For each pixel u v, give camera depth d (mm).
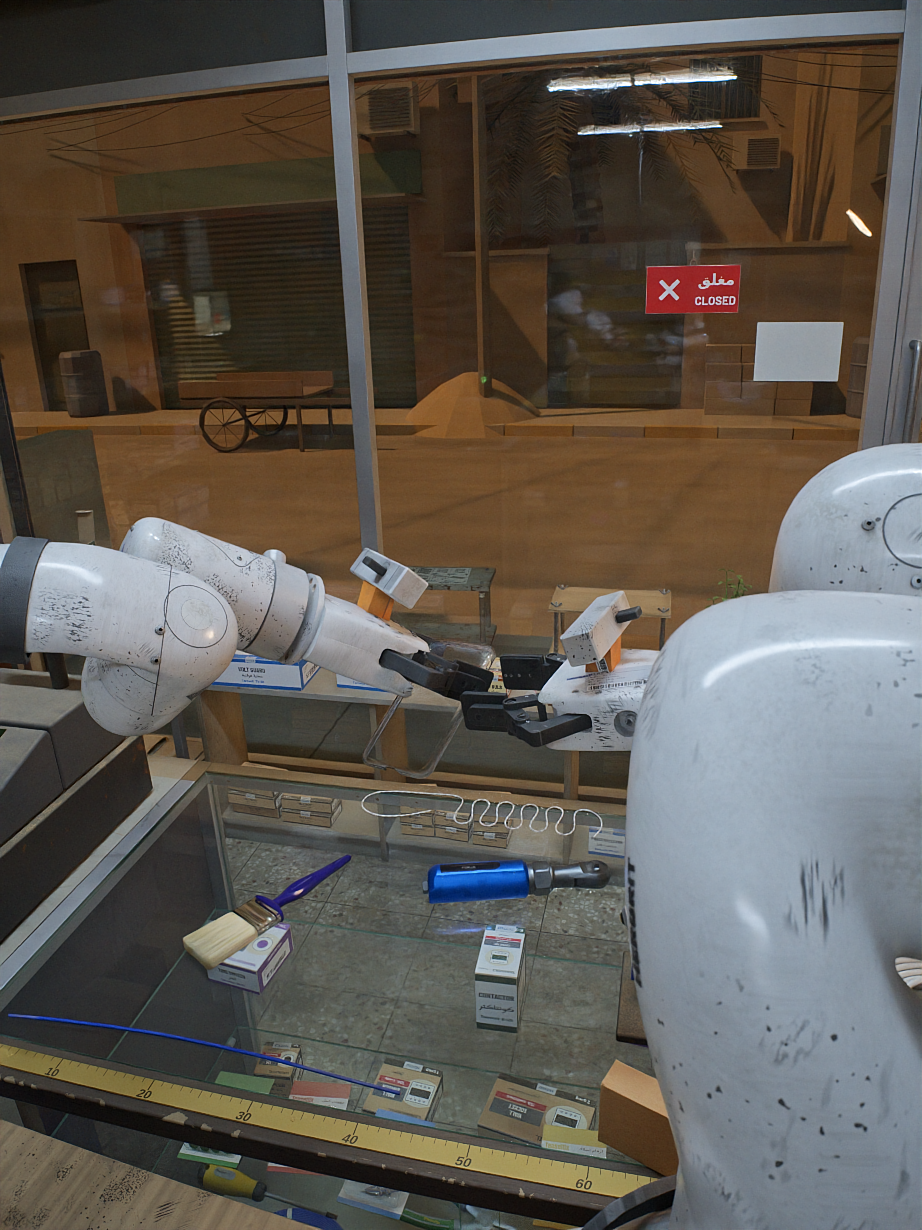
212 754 2563
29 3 2277
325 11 2020
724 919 159
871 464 274
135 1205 662
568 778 2290
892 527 259
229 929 949
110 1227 645
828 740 169
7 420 2766
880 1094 150
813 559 273
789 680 177
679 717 182
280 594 639
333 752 3149
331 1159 710
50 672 1123
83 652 490
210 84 2142
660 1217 250
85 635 489
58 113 2384
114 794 1152
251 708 3498
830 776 167
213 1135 736
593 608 670
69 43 2292
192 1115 746
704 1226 181
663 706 188
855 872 165
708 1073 160
